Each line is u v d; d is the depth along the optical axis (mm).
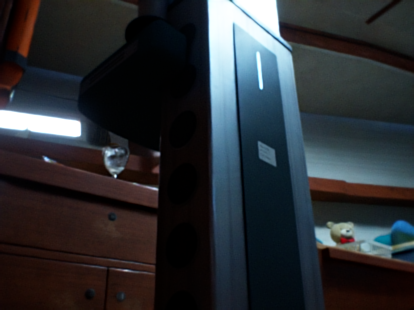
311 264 675
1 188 978
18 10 1255
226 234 545
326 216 2213
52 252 994
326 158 2492
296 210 696
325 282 993
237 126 649
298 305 607
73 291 988
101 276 1044
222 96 645
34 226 991
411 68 2336
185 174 601
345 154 2555
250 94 706
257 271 563
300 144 787
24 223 980
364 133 2739
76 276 1006
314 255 692
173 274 553
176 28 751
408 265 1207
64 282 984
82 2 1840
